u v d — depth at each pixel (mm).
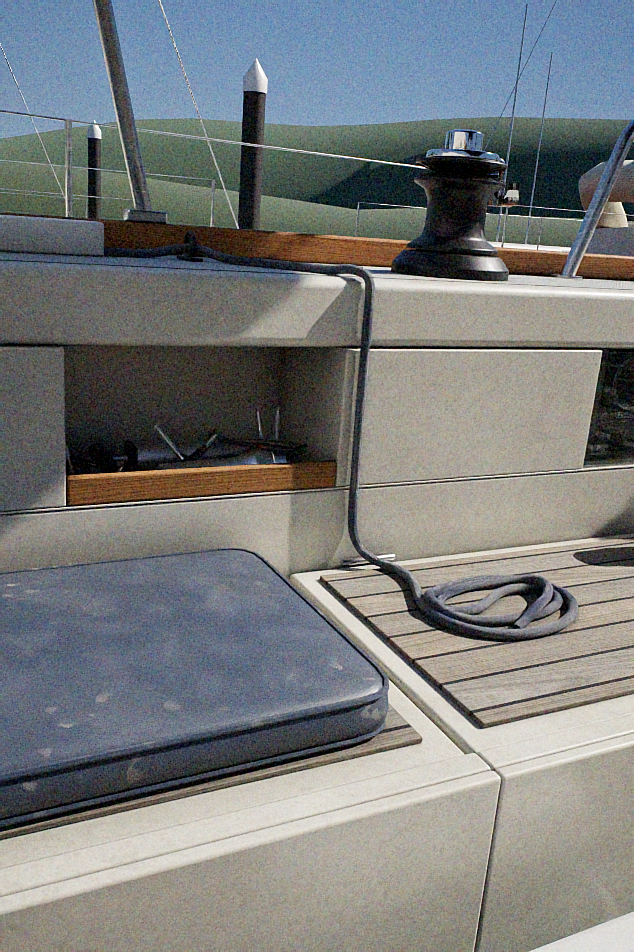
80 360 1103
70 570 914
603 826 781
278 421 1134
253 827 622
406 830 669
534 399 1193
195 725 659
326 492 1089
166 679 710
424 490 1156
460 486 1181
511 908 757
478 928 748
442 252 1186
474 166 1155
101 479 955
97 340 911
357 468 1083
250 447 1141
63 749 616
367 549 1143
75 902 554
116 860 580
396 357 1075
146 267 940
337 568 1131
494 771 716
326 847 637
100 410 1134
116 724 649
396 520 1150
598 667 896
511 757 729
